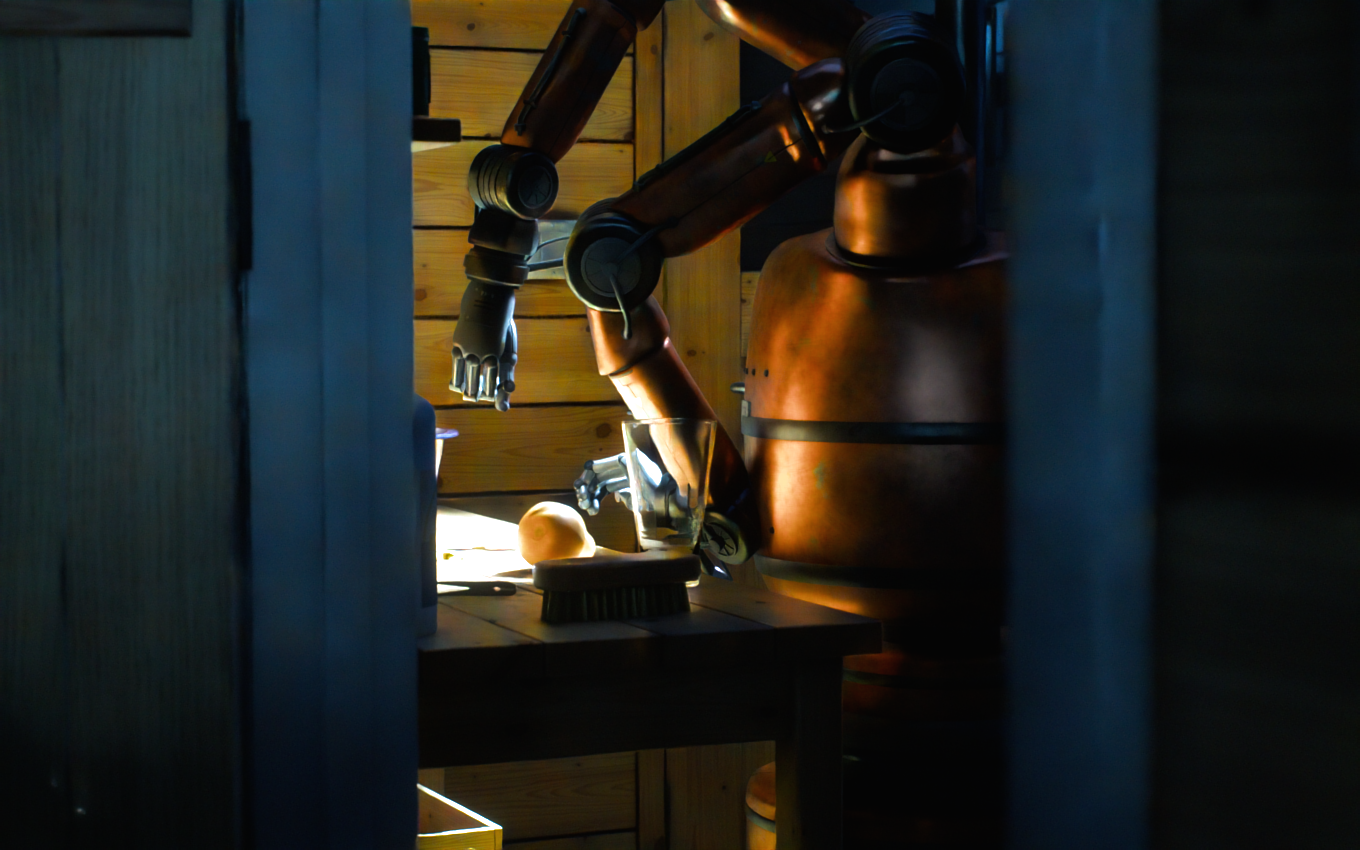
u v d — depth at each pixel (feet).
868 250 7.425
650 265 7.499
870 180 7.334
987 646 7.841
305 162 4.827
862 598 7.558
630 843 11.094
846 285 7.442
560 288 10.817
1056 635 1.972
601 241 7.472
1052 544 1.974
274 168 4.803
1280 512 1.783
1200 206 1.857
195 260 4.639
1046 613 1.985
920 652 7.742
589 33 7.821
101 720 4.686
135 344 4.646
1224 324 1.833
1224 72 1.825
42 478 4.656
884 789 7.629
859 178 7.358
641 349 7.634
